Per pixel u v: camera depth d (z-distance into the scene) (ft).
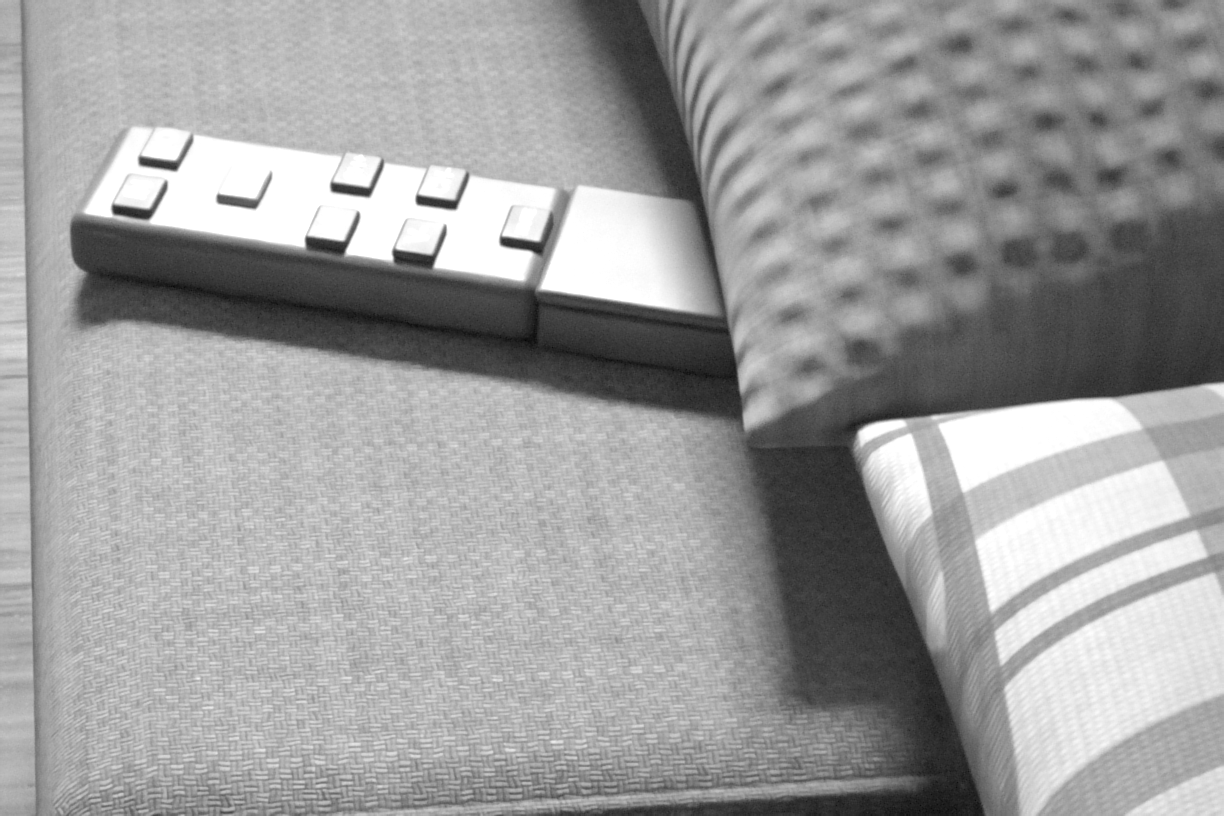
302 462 2.229
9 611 4.226
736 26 2.220
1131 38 2.105
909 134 2.092
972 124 2.083
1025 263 2.047
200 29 2.689
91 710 2.049
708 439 2.248
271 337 2.345
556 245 2.333
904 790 1.994
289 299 2.359
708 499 2.196
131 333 2.350
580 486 2.207
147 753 2.002
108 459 2.242
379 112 2.586
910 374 2.036
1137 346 2.073
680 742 2.014
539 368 2.314
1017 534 1.810
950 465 1.918
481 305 2.311
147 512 2.187
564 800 1.987
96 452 2.252
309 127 2.569
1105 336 2.061
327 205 2.363
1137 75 2.094
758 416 2.027
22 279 4.823
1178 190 2.057
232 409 2.277
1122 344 2.068
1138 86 2.089
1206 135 2.066
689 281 2.296
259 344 2.338
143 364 2.320
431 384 2.300
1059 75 2.088
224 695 2.042
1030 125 2.073
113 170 2.412
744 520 2.178
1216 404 1.849
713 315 2.264
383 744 2.008
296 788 1.989
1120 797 1.593
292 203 2.376
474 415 2.271
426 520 2.179
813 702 2.035
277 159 2.423
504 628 2.092
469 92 2.609
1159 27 2.108
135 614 2.107
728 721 2.023
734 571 2.136
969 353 2.042
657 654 2.071
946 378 2.044
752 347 2.059
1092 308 2.050
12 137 5.133
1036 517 1.810
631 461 2.229
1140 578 1.703
